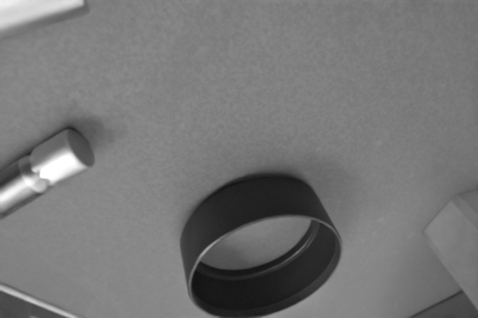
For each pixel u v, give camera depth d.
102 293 0.176
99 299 0.178
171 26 0.116
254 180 0.153
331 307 0.234
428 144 0.172
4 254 0.150
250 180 0.153
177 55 0.121
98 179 0.141
